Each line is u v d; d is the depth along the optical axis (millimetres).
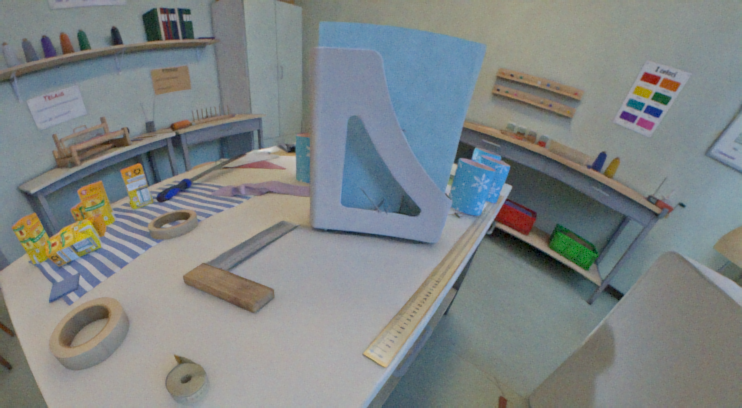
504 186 788
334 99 273
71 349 295
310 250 429
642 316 507
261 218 505
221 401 279
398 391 1166
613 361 631
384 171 379
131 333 338
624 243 1374
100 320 357
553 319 1447
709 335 313
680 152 724
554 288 1657
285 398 279
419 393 1157
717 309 288
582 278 1803
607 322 650
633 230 1259
